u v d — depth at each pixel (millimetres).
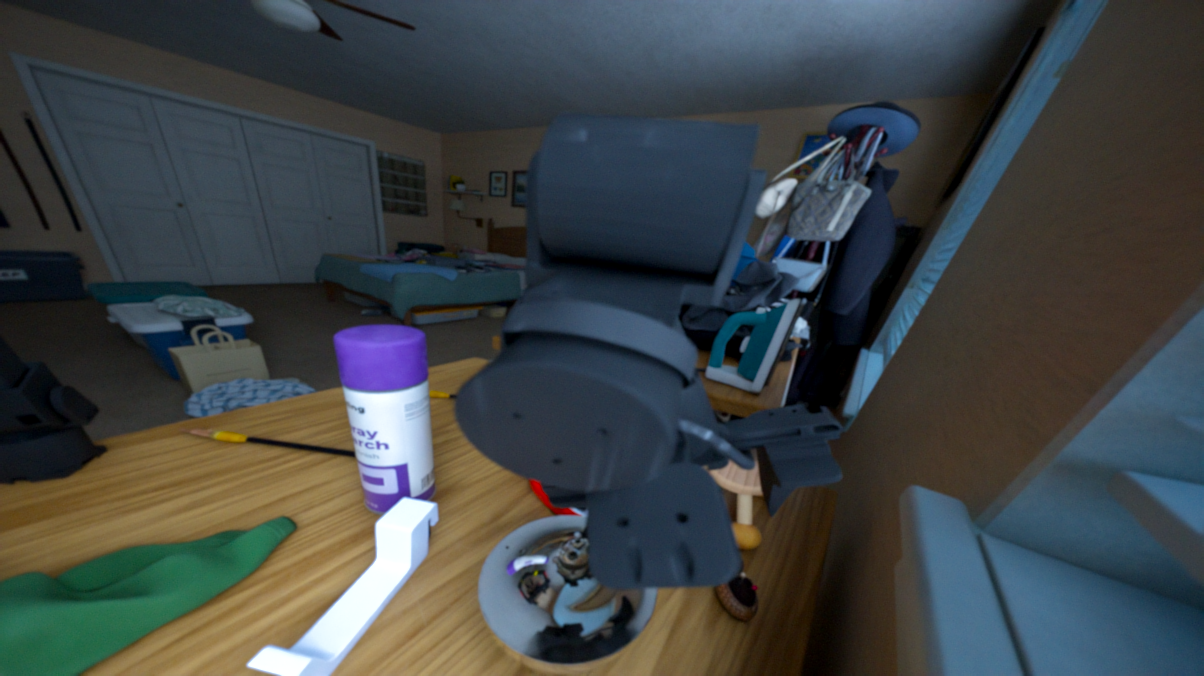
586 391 89
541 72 2638
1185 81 248
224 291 3670
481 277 3429
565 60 2415
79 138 2901
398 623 271
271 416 515
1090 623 161
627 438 97
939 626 152
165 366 1788
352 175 4356
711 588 326
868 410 843
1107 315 202
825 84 2358
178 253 3547
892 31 1759
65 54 2692
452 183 4828
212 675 230
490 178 4611
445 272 3156
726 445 166
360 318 3252
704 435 159
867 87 2338
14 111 2633
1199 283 155
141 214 3282
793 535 399
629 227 117
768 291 1087
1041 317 273
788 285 1132
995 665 139
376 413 309
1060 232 319
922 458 361
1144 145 257
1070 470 184
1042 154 512
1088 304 224
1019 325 303
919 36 1775
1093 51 531
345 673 239
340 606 269
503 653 259
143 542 312
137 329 1628
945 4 1546
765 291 1086
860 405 1053
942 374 438
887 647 245
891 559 310
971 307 464
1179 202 192
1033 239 374
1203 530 128
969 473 258
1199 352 152
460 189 4802
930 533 205
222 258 3795
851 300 1674
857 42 1876
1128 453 171
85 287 3174
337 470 423
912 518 220
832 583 435
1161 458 166
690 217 110
